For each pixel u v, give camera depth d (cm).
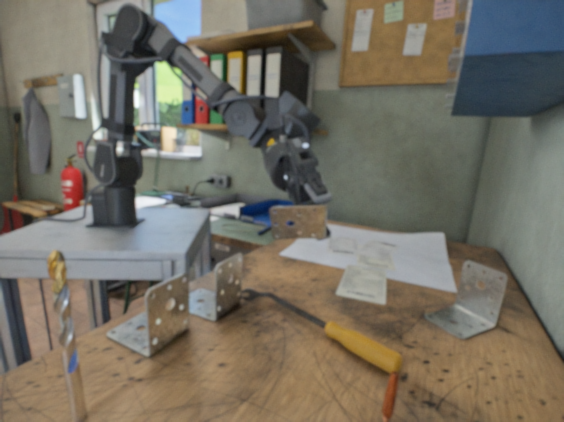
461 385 26.4
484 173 110.0
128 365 26.6
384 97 133.2
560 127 43.7
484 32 26.2
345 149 145.9
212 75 51.2
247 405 23.3
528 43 24.9
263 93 131.1
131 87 58.7
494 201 83.9
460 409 23.8
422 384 26.4
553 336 34.7
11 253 47.7
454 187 126.2
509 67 29.5
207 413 22.3
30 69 274.4
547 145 48.2
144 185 222.5
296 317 36.1
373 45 130.0
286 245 62.9
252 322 34.6
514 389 26.1
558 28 23.8
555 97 40.6
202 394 24.0
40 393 22.8
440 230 131.9
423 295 43.7
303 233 37.7
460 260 59.7
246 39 131.7
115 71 55.9
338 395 24.7
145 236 58.3
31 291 206.5
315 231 37.4
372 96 135.6
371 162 141.0
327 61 142.3
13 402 21.8
